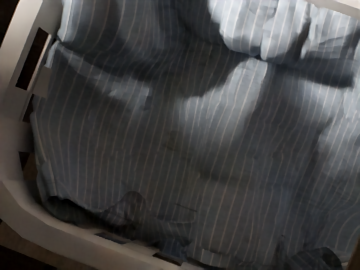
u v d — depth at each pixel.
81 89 1.003
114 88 1.015
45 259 1.136
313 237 1.012
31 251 1.138
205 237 0.966
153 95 1.010
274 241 0.993
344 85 0.992
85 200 0.971
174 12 0.961
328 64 0.951
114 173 0.996
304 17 0.904
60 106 0.999
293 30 0.912
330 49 0.925
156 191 1.015
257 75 0.967
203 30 0.966
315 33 0.912
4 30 2.228
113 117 1.006
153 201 1.014
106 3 0.880
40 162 0.925
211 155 0.972
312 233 1.014
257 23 0.913
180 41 0.988
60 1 0.935
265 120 0.981
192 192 0.990
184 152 1.010
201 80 0.996
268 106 0.973
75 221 0.956
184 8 0.956
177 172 1.015
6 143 0.915
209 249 0.966
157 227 0.989
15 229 0.878
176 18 0.967
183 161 1.012
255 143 0.976
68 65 0.984
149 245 0.986
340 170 1.022
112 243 0.908
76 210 0.977
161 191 1.016
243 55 0.976
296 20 0.906
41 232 0.875
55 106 0.995
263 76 0.967
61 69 0.984
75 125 1.007
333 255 0.949
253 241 0.981
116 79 1.010
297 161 1.015
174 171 1.016
